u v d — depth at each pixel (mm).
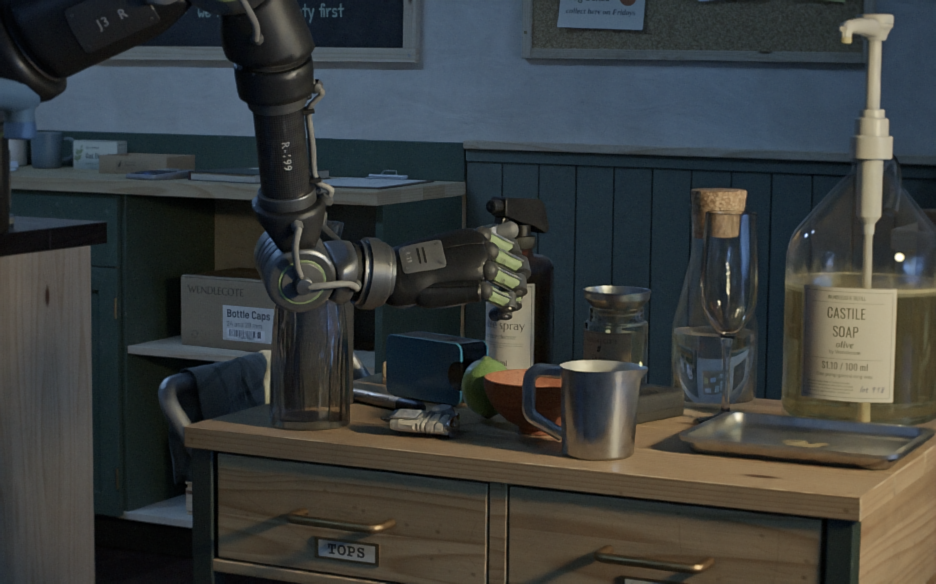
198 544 2063
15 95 729
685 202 4739
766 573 1805
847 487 1795
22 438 3500
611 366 1958
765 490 1793
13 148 5424
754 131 4662
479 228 1920
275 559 2027
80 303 3628
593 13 4785
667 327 4787
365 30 5056
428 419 2006
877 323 2021
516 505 1906
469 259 1888
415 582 1960
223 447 2034
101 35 1713
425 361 2210
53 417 3576
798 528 1788
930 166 4479
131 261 4959
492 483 1914
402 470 1948
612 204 4820
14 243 3447
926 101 4485
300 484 2006
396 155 5046
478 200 4968
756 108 4655
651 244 4790
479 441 1993
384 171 4999
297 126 1790
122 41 1725
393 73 5048
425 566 1954
